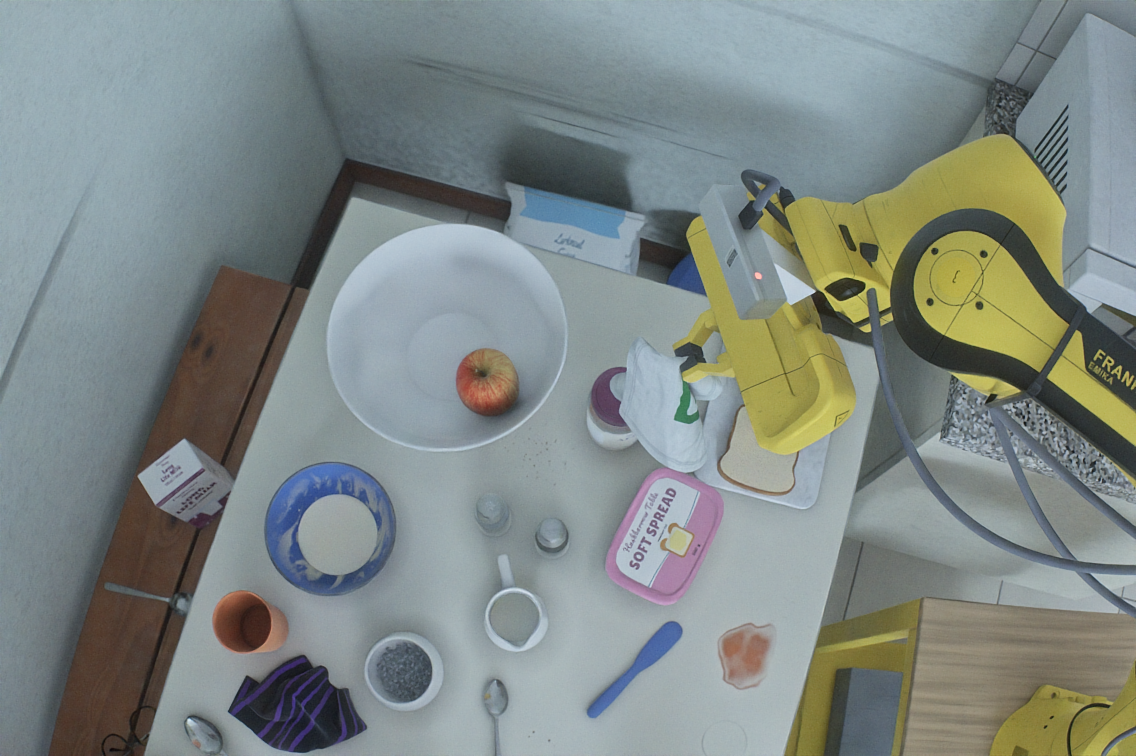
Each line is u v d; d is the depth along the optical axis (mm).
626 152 1771
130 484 1566
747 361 739
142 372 1512
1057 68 1043
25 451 1217
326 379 1267
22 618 1284
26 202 1073
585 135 1760
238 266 1765
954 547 1637
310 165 1954
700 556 1117
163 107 1330
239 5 1442
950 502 647
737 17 1328
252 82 1583
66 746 1385
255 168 1708
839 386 696
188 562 1504
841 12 1242
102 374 1385
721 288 764
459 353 1267
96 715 1405
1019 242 533
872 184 1604
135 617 1459
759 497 1211
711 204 649
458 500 1218
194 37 1345
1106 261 852
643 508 1136
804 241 649
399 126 1933
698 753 1119
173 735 1121
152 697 1418
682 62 1470
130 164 1293
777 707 1135
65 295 1226
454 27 1560
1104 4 1000
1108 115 904
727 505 1214
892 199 670
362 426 1248
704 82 1500
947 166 643
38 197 1096
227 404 1570
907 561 1928
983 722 1091
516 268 1244
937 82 1301
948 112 1353
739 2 1296
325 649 1160
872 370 1268
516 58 1595
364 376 1222
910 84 1329
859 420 1247
